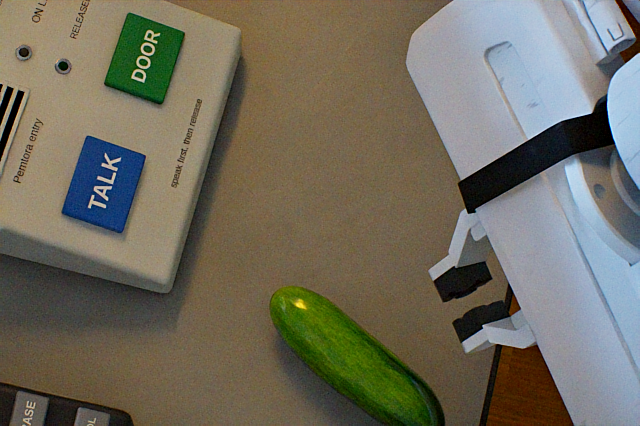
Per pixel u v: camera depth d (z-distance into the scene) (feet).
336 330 1.908
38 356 2.008
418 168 2.103
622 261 1.452
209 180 2.104
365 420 1.962
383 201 2.085
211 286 2.042
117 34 2.056
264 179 2.102
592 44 1.494
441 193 2.087
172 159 2.024
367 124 2.132
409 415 1.874
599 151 1.468
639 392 1.457
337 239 2.064
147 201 1.995
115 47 2.049
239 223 2.077
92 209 1.954
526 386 4.842
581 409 1.530
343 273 2.044
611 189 1.447
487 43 1.568
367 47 2.182
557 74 1.487
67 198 1.948
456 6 1.601
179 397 1.981
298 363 1.995
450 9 1.610
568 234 1.511
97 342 2.014
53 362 2.004
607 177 1.453
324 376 1.922
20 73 1.995
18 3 2.025
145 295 2.039
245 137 2.129
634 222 1.441
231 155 2.118
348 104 2.146
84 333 2.019
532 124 1.541
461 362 1.990
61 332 2.021
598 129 1.450
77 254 1.951
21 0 2.027
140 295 2.039
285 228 2.072
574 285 1.514
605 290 1.488
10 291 2.046
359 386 1.892
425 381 1.916
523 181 1.522
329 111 2.142
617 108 1.366
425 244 2.058
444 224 2.069
